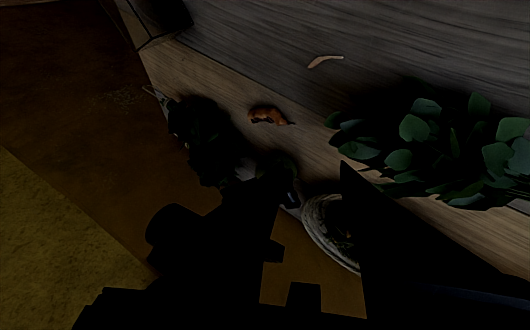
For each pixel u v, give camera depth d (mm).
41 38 970
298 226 593
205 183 547
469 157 183
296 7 244
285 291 501
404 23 200
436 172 189
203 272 78
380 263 76
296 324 61
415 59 212
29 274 485
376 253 79
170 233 274
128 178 630
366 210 84
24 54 897
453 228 314
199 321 70
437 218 318
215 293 78
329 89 284
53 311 453
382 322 73
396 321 64
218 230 79
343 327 73
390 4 198
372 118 206
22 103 754
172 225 278
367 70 242
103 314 93
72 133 704
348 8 217
